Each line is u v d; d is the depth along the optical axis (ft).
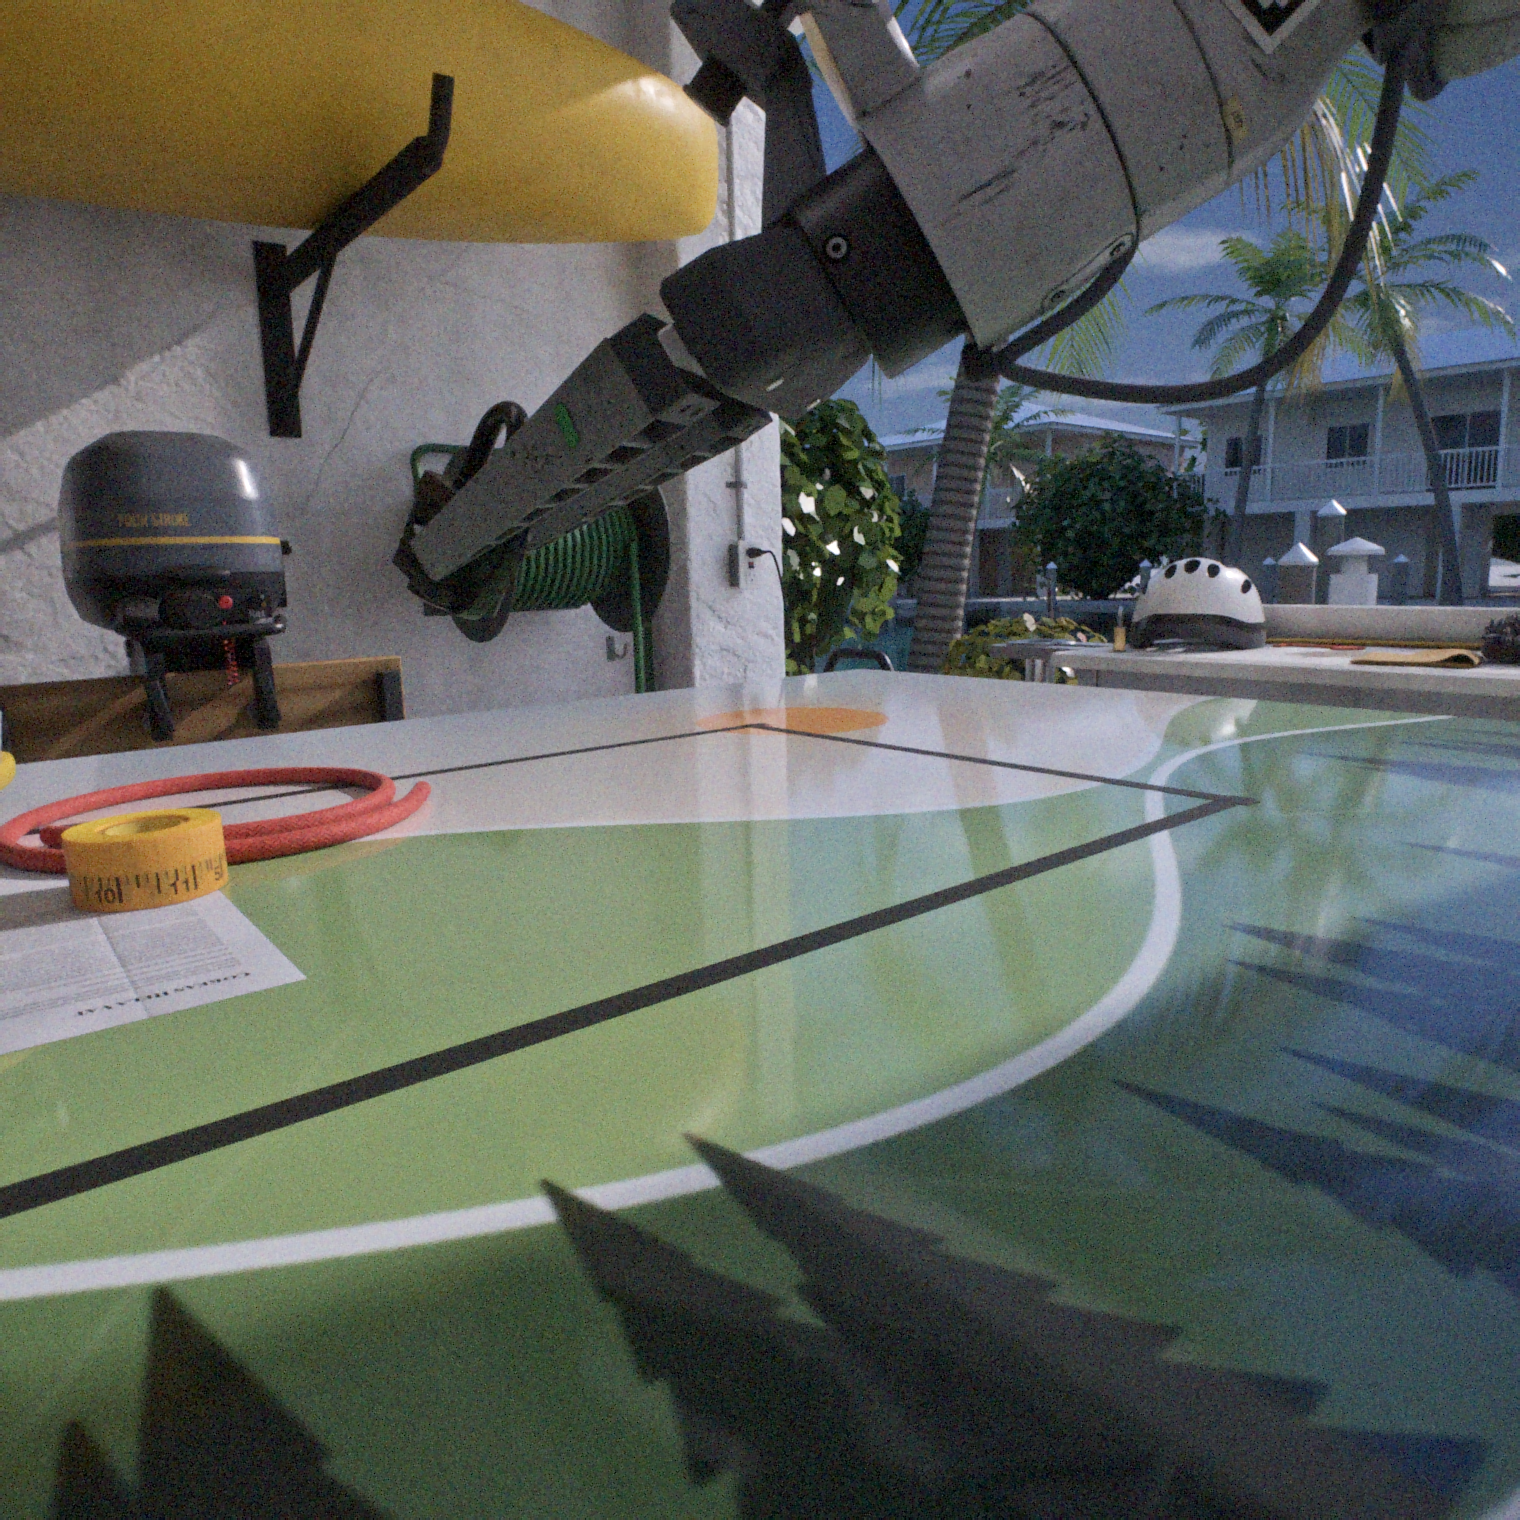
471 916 1.435
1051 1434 0.545
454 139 4.845
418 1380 0.594
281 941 1.350
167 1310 0.654
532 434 0.956
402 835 1.906
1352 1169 0.775
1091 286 0.966
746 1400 0.575
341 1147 0.849
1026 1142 0.832
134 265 5.804
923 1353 0.607
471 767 2.580
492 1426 0.560
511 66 4.771
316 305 5.669
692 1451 0.541
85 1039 1.062
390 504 6.926
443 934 1.364
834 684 4.243
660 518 6.816
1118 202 0.871
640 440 0.967
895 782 2.263
